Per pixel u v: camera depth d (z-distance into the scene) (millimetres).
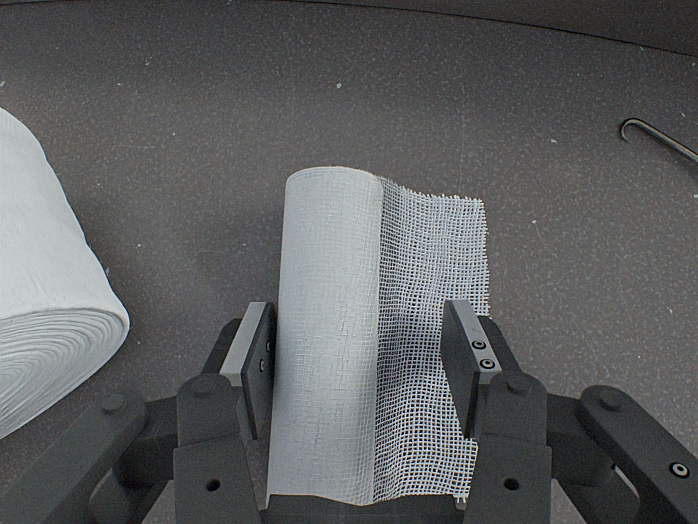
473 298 144
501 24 163
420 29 165
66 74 174
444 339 131
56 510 64
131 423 83
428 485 132
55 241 103
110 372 149
